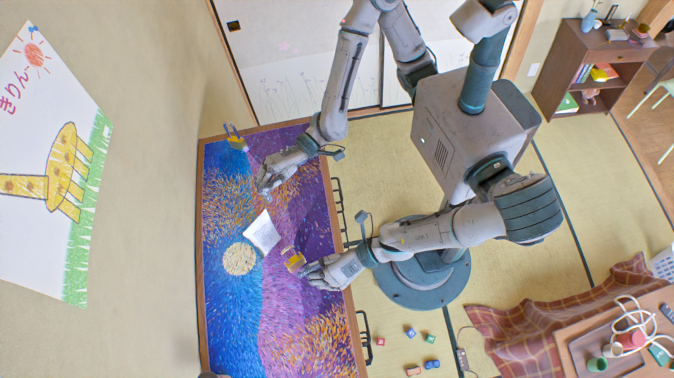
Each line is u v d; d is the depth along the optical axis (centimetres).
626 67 200.1
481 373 165.5
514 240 49.6
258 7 162.0
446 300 180.3
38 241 39.8
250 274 94.8
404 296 183.0
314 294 91.5
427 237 65.5
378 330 180.3
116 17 67.9
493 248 196.0
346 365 82.8
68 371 39.6
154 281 72.8
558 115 230.0
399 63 91.1
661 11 169.6
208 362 84.3
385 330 180.0
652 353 123.5
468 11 55.2
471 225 54.9
